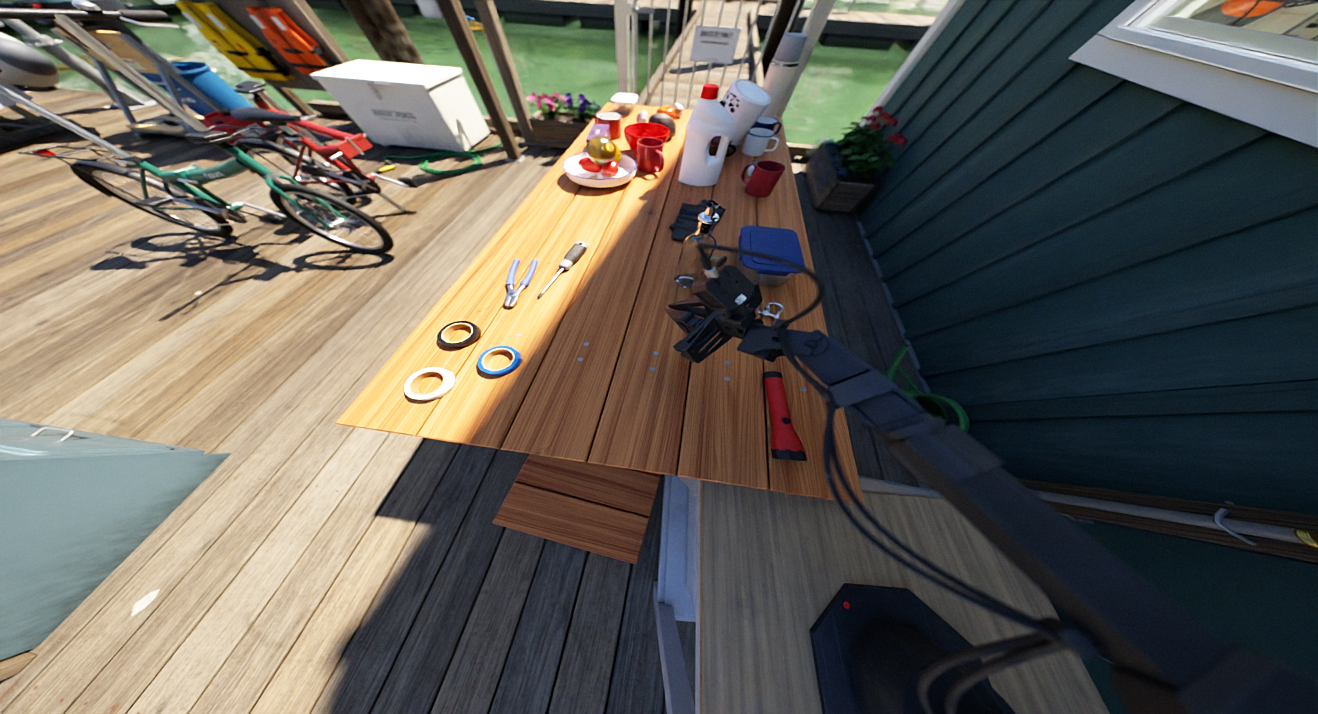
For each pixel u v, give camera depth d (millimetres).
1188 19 775
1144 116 800
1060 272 913
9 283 1430
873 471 1045
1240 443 586
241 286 1468
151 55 2049
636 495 626
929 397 1002
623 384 480
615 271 641
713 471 406
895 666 305
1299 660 490
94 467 756
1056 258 930
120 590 800
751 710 319
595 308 575
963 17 1510
